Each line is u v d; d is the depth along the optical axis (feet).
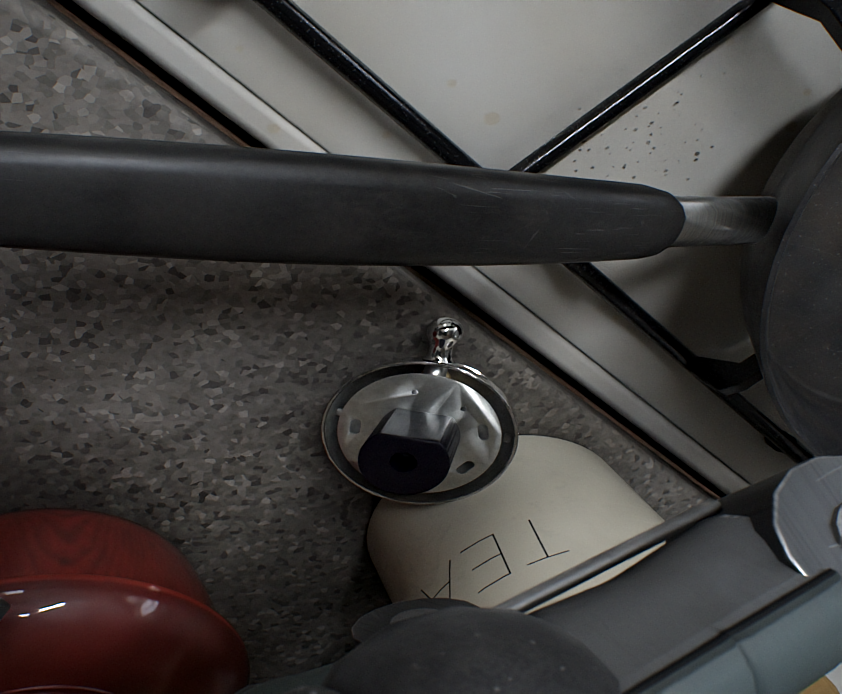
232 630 0.929
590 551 0.961
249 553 1.185
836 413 1.231
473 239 0.757
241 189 0.668
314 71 0.998
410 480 0.918
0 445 1.012
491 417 1.000
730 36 1.101
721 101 1.144
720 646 0.260
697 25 1.083
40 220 0.638
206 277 0.970
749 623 0.268
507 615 0.262
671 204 0.833
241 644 0.940
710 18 1.082
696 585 0.282
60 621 0.822
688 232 0.885
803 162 0.949
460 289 1.165
